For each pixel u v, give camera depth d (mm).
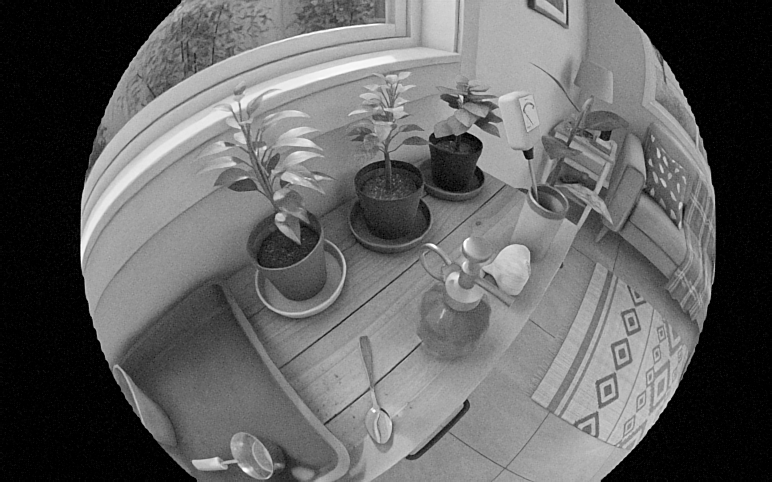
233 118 200
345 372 271
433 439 272
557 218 307
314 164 391
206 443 170
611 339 952
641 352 848
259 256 296
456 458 700
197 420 191
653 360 780
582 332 1008
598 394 773
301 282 294
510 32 541
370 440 218
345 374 270
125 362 169
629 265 1259
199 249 305
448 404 246
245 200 332
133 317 228
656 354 797
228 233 334
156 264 251
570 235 411
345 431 223
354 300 336
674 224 914
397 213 353
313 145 202
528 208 329
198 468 117
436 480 636
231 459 150
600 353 915
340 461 168
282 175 208
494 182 506
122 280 200
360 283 353
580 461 546
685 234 845
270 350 283
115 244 171
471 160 420
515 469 624
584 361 906
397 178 392
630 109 1270
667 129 1016
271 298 327
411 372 273
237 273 357
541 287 344
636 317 1003
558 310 1108
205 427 188
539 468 597
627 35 794
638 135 1327
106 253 157
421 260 258
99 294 143
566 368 901
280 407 232
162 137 231
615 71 1182
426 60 395
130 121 180
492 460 675
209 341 275
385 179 368
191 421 186
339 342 296
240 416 214
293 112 190
